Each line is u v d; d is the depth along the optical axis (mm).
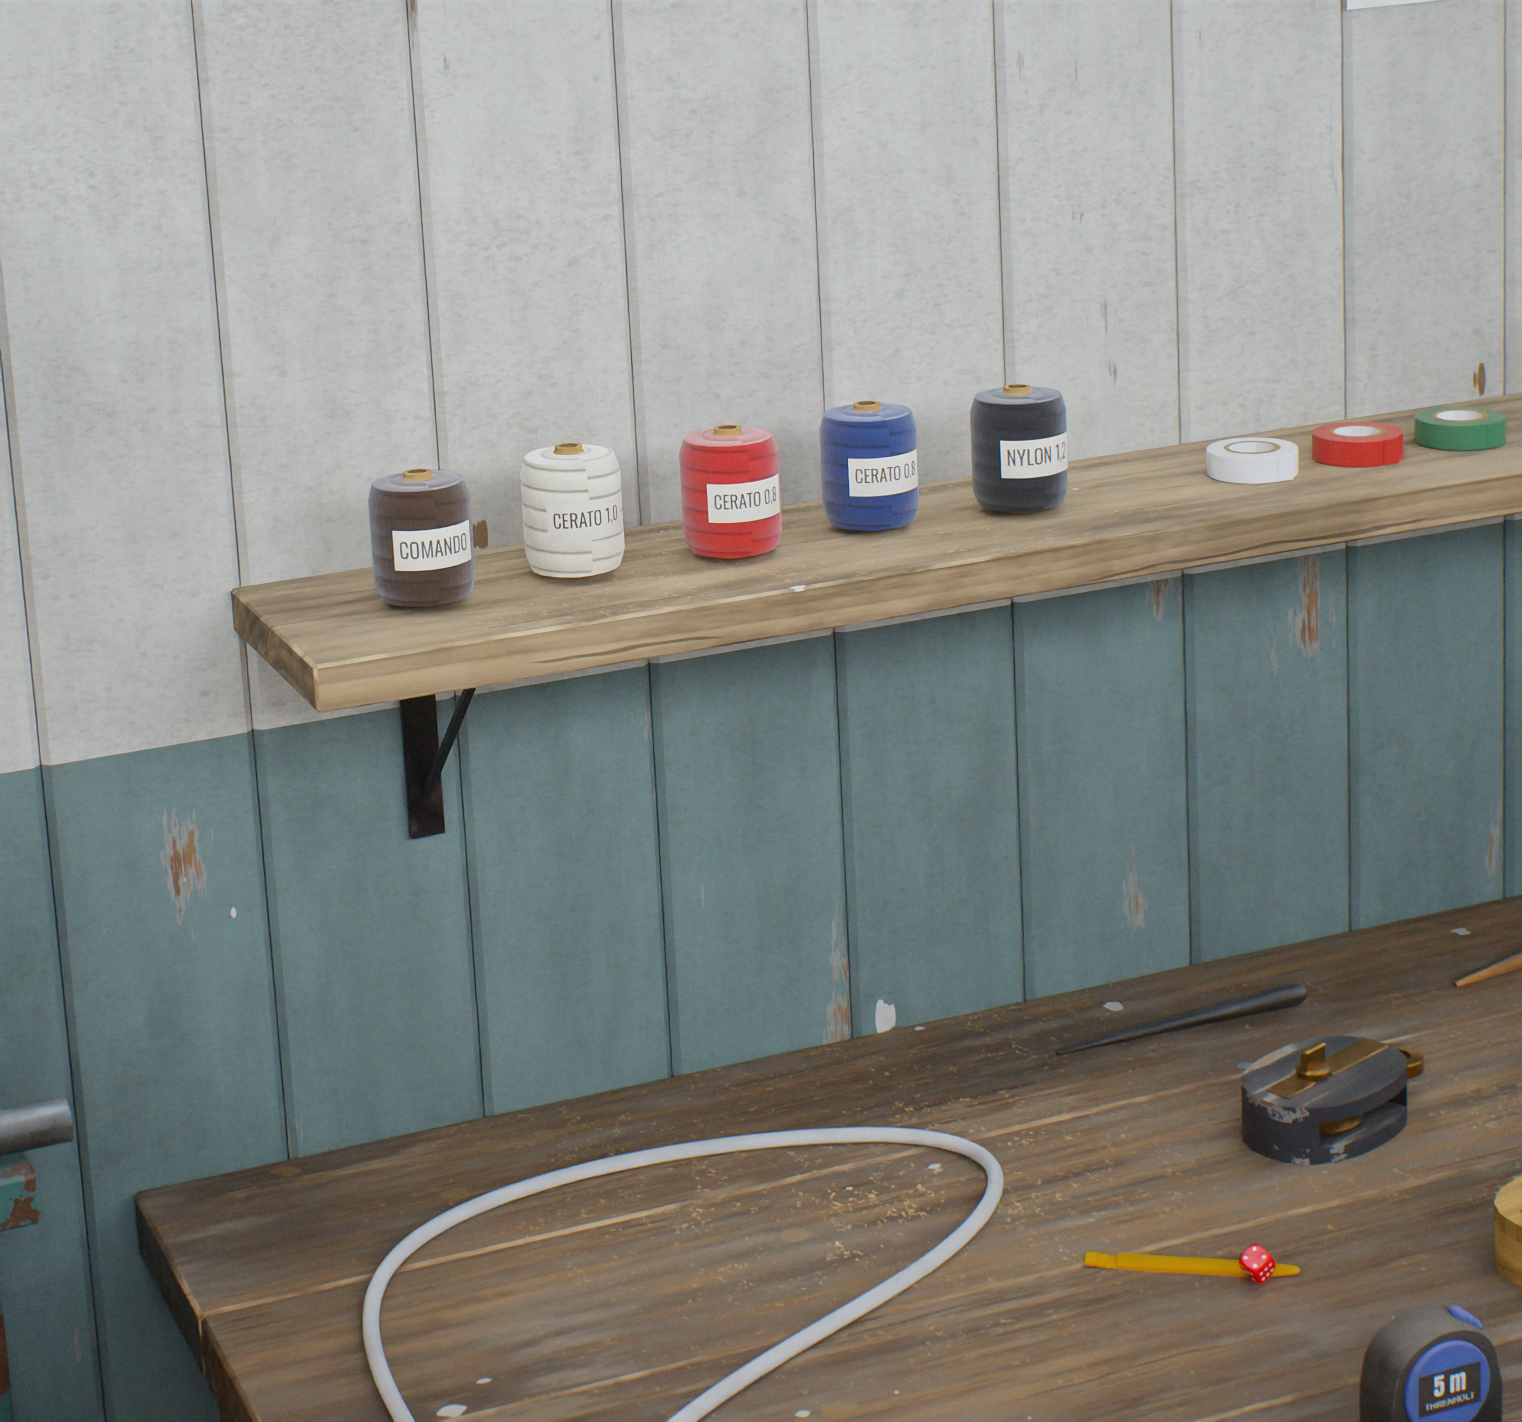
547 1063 2166
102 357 1971
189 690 2028
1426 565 2353
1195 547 2036
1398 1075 2037
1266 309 2265
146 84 1951
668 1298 1885
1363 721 2357
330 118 1996
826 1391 1769
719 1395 1758
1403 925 2383
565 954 2156
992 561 1985
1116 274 2216
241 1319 1892
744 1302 1875
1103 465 2203
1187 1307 1837
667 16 2064
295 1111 2105
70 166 1943
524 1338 1848
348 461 2040
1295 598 2316
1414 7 2265
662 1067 2198
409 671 1859
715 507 1988
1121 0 2180
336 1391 1802
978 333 2186
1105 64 2184
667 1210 2002
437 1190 2044
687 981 2193
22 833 2006
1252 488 2114
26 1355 2068
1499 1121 2050
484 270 2050
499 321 2060
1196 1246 1909
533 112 2043
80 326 1962
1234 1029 2216
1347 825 2369
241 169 1981
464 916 2124
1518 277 2337
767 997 2218
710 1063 2211
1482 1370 1672
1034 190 2182
